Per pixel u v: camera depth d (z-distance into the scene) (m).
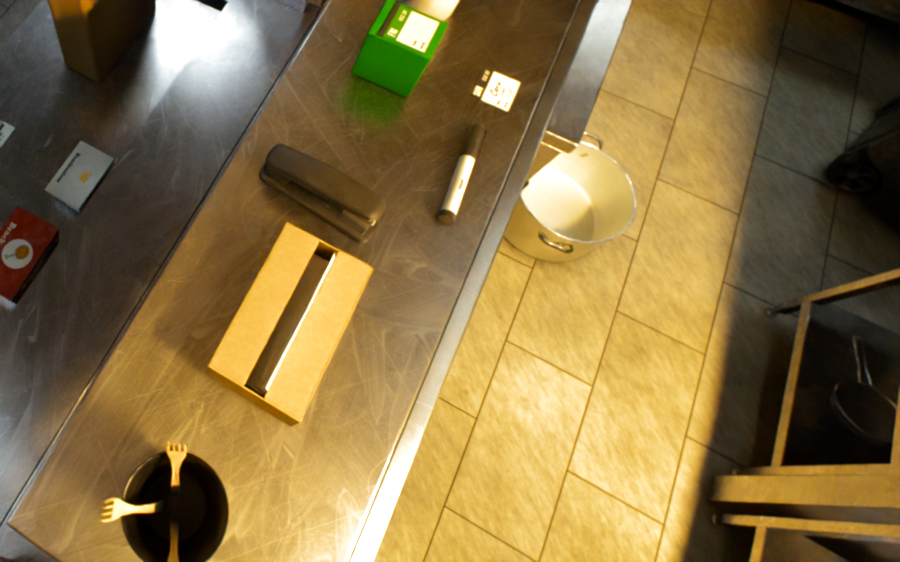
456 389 2.039
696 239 2.231
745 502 1.767
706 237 2.233
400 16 0.720
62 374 1.052
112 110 1.441
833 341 1.910
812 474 1.670
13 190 1.363
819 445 1.792
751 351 2.069
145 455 0.607
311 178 0.665
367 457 0.602
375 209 0.645
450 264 0.679
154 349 0.649
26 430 1.017
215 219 0.707
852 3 2.420
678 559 1.832
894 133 2.115
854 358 1.888
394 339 0.648
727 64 2.532
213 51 1.317
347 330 0.653
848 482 1.520
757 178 2.323
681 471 1.926
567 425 1.987
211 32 1.338
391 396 0.625
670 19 2.630
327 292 0.618
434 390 0.628
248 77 1.289
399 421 0.615
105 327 1.083
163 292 0.673
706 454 1.945
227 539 0.577
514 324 2.121
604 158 2.157
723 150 2.373
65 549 0.576
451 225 0.698
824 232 2.232
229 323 0.658
